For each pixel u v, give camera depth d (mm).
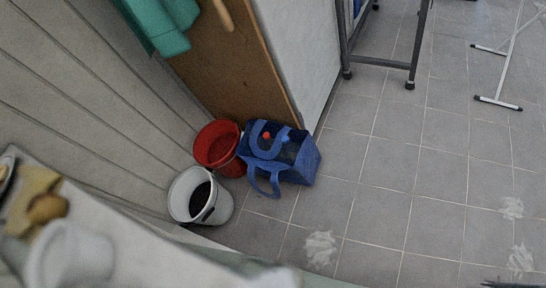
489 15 2017
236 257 605
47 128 393
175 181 953
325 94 1293
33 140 359
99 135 564
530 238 1082
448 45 1739
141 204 788
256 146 1024
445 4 2064
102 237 210
